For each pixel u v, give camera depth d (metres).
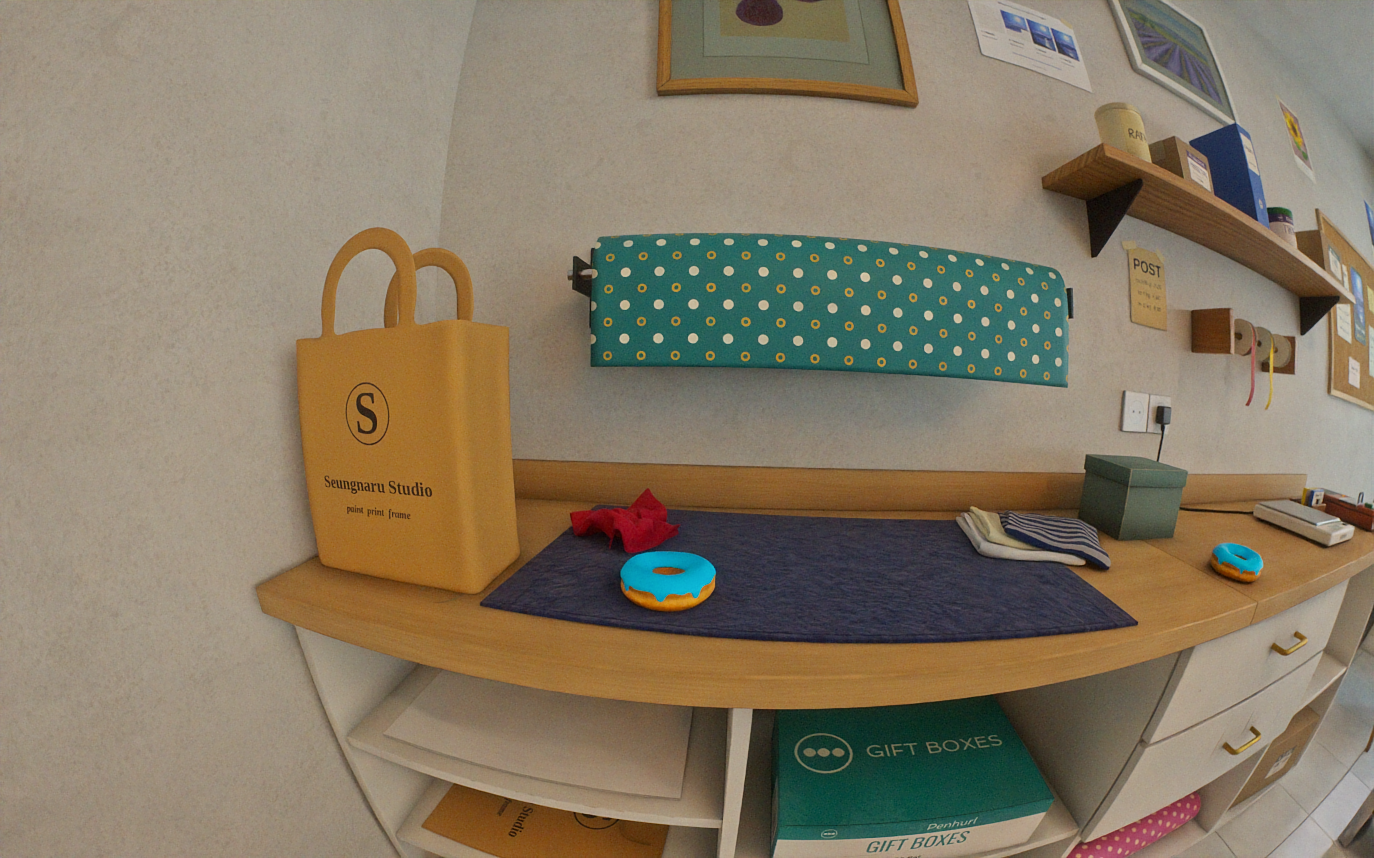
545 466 0.810
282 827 0.342
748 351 0.600
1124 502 0.540
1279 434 0.627
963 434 0.750
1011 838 0.424
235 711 0.336
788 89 0.655
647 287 0.600
